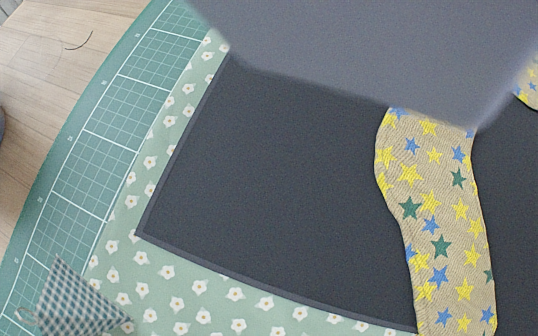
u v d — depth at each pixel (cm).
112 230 18.3
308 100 21.8
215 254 17.9
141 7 25.5
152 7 25.1
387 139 20.2
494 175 20.5
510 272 17.7
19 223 17.9
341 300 17.2
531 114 22.9
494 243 18.5
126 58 23.0
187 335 16.3
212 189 19.3
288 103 21.7
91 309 14.7
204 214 18.8
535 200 19.8
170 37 23.8
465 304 16.3
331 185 19.7
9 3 110.9
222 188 19.4
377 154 20.2
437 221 18.3
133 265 17.6
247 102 21.6
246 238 18.4
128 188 19.3
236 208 19.0
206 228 18.5
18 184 19.2
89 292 16.0
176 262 17.9
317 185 19.7
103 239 18.1
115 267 17.5
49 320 12.3
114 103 21.5
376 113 21.7
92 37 24.2
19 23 25.2
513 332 16.1
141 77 22.4
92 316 14.4
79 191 19.1
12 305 15.7
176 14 24.8
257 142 20.5
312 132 21.0
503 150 21.3
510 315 16.5
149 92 21.9
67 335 13.7
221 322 16.8
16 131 20.8
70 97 22.0
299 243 18.4
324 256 18.1
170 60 23.0
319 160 20.3
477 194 19.9
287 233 18.6
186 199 19.0
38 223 18.1
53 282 14.7
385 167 19.5
